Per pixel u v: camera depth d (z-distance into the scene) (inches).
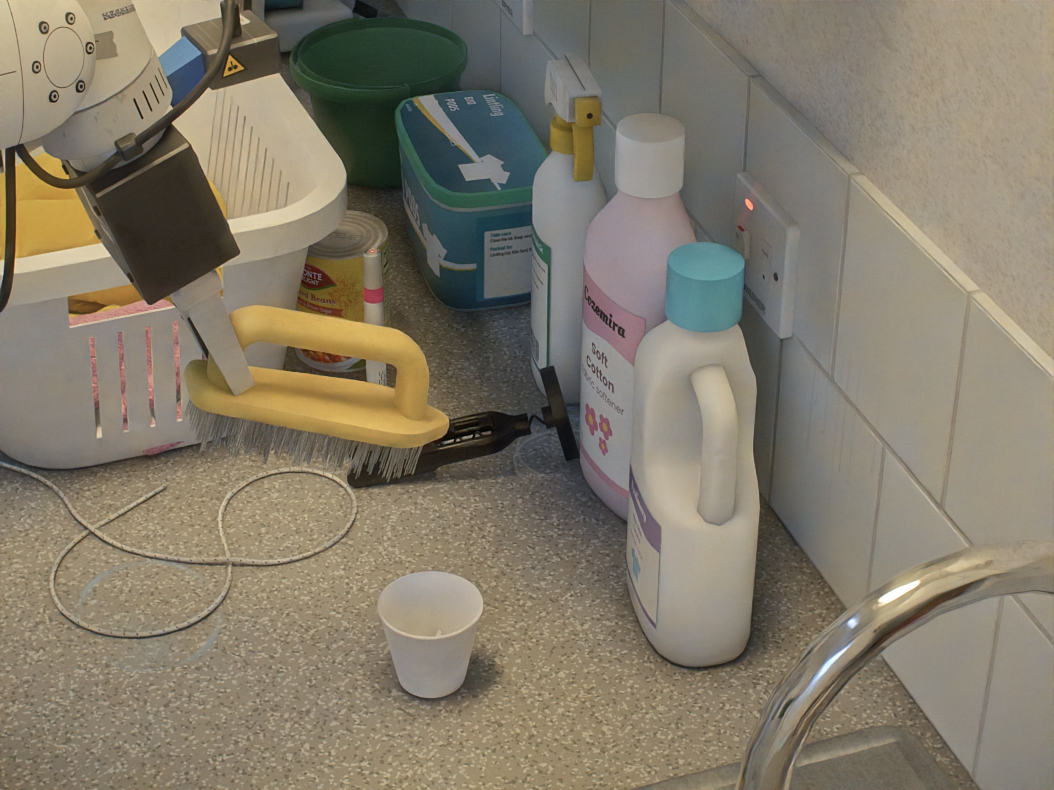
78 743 51.46
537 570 57.76
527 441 63.05
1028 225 45.22
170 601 56.32
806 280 55.65
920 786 50.47
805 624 55.89
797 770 50.95
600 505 60.36
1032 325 45.69
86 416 60.22
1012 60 44.78
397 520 59.61
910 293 50.15
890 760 51.26
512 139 70.12
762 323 58.86
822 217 54.13
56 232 65.53
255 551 58.27
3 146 38.61
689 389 52.26
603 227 57.03
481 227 67.56
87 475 61.18
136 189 44.30
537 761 51.28
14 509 59.68
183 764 50.93
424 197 68.53
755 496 52.99
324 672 53.98
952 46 47.14
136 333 59.11
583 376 59.80
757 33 57.03
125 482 60.92
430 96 72.85
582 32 69.17
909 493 51.79
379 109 74.40
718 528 52.16
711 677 54.03
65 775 50.47
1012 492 46.89
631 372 57.08
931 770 50.86
